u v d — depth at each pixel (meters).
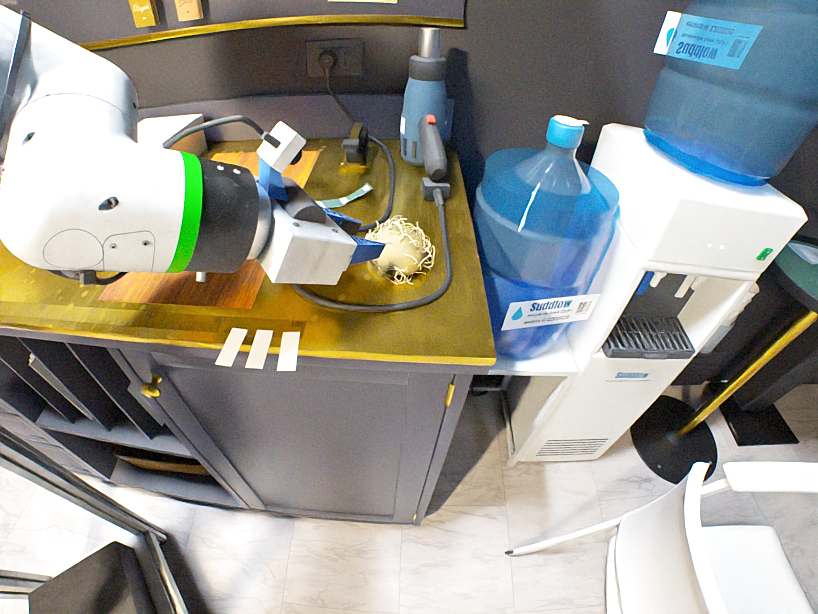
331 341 0.420
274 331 0.428
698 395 1.418
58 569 0.899
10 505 1.008
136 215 0.237
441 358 0.413
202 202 0.274
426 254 0.503
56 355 0.600
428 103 0.630
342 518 1.002
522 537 1.065
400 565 1.011
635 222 0.629
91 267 0.244
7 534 0.948
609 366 0.827
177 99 0.763
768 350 0.882
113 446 0.979
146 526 0.901
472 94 0.753
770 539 0.623
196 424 0.627
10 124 0.226
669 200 0.532
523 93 0.741
